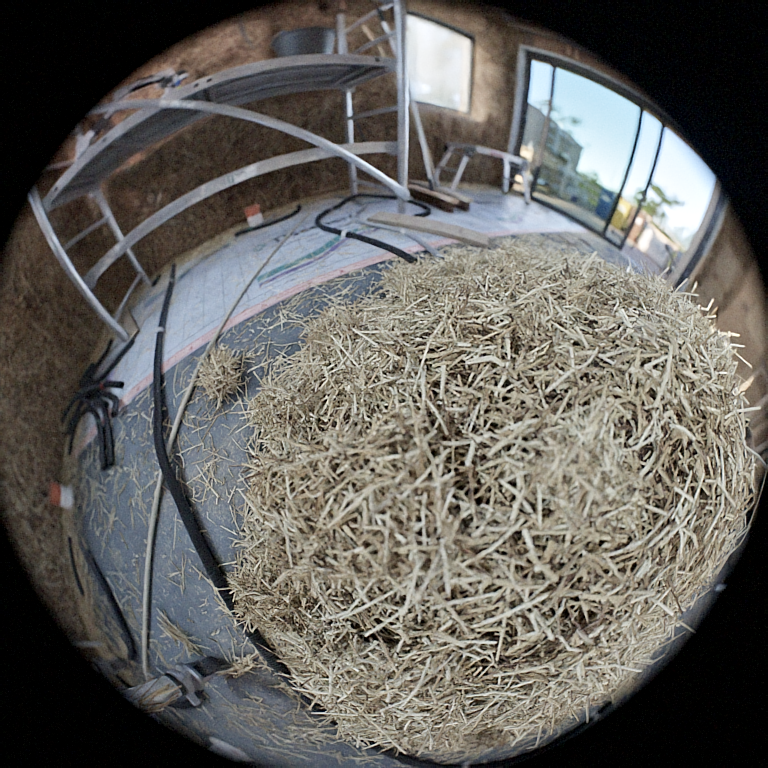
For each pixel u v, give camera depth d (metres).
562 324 0.280
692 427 0.078
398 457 0.255
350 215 1.078
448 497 0.217
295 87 0.429
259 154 0.832
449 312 0.359
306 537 0.219
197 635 0.190
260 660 0.191
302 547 0.196
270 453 0.338
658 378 0.120
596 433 0.161
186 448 0.436
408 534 0.215
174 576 0.266
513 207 1.386
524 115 0.857
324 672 0.127
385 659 0.133
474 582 0.177
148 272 0.952
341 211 1.133
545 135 0.922
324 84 0.469
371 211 1.106
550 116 0.663
